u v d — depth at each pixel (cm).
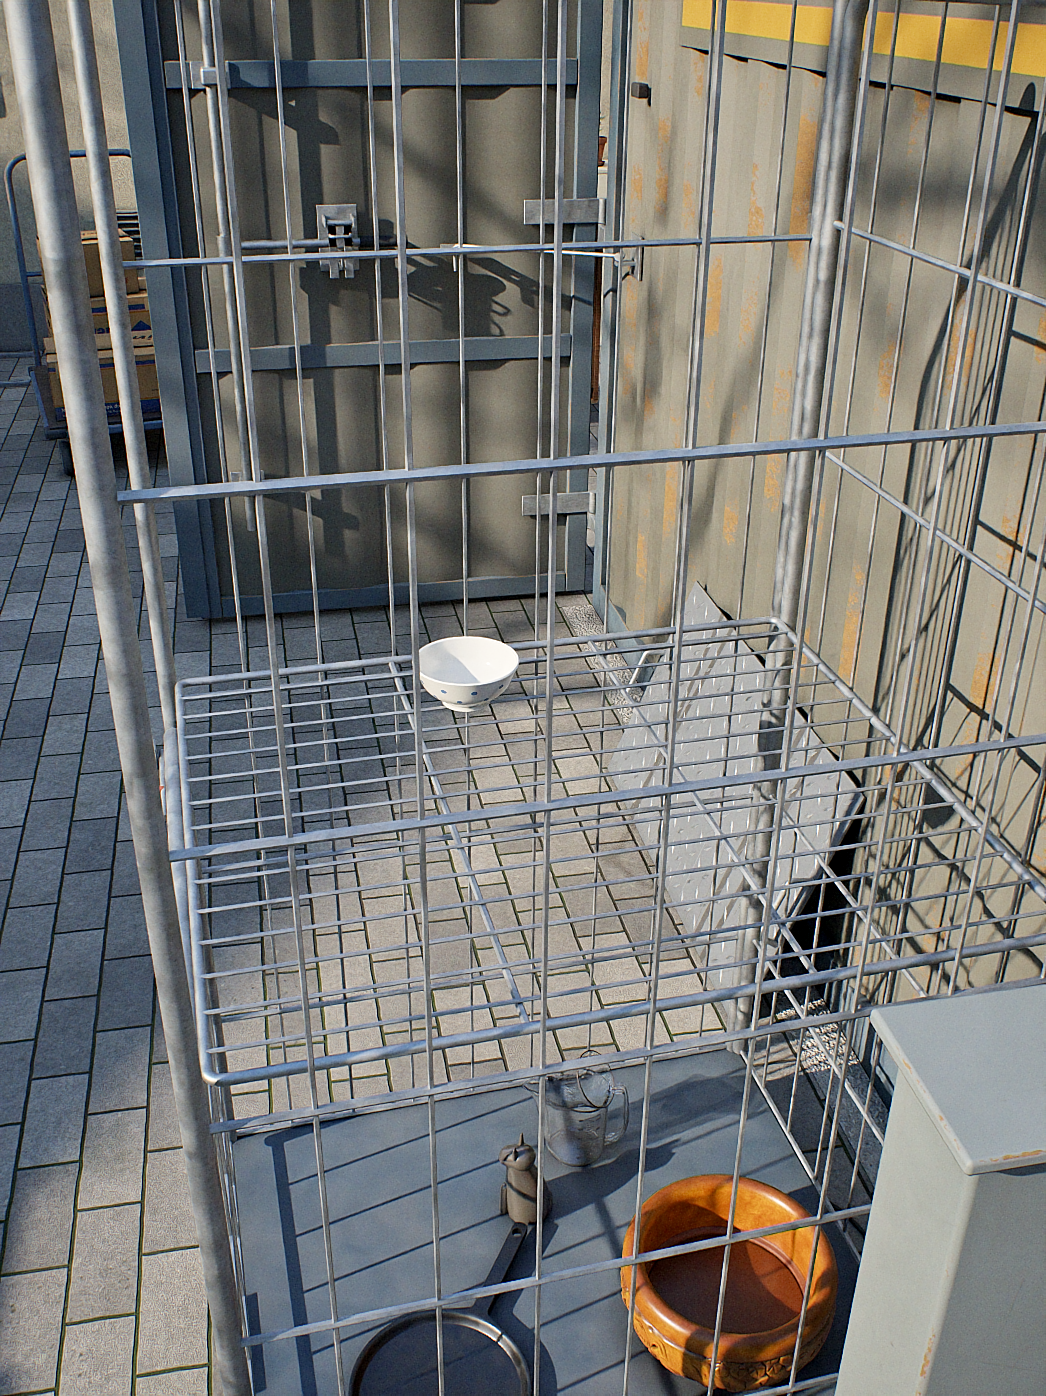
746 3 240.4
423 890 95.7
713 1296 167.3
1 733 330.7
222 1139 154.6
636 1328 160.3
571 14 329.9
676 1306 166.0
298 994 248.2
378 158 336.9
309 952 258.7
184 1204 206.0
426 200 342.6
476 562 394.6
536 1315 121.4
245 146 328.5
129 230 634.4
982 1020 102.4
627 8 316.4
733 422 269.0
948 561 192.2
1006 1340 103.6
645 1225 166.7
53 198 68.3
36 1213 204.2
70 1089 226.8
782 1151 193.5
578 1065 107.5
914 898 121.6
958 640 187.8
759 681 262.8
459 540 389.4
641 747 144.9
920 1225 101.6
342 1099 225.4
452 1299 117.2
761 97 240.1
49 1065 231.6
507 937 263.1
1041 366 163.1
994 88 165.3
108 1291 192.3
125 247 508.1
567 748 326.4
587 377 372.5
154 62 315.3
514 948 260.2
